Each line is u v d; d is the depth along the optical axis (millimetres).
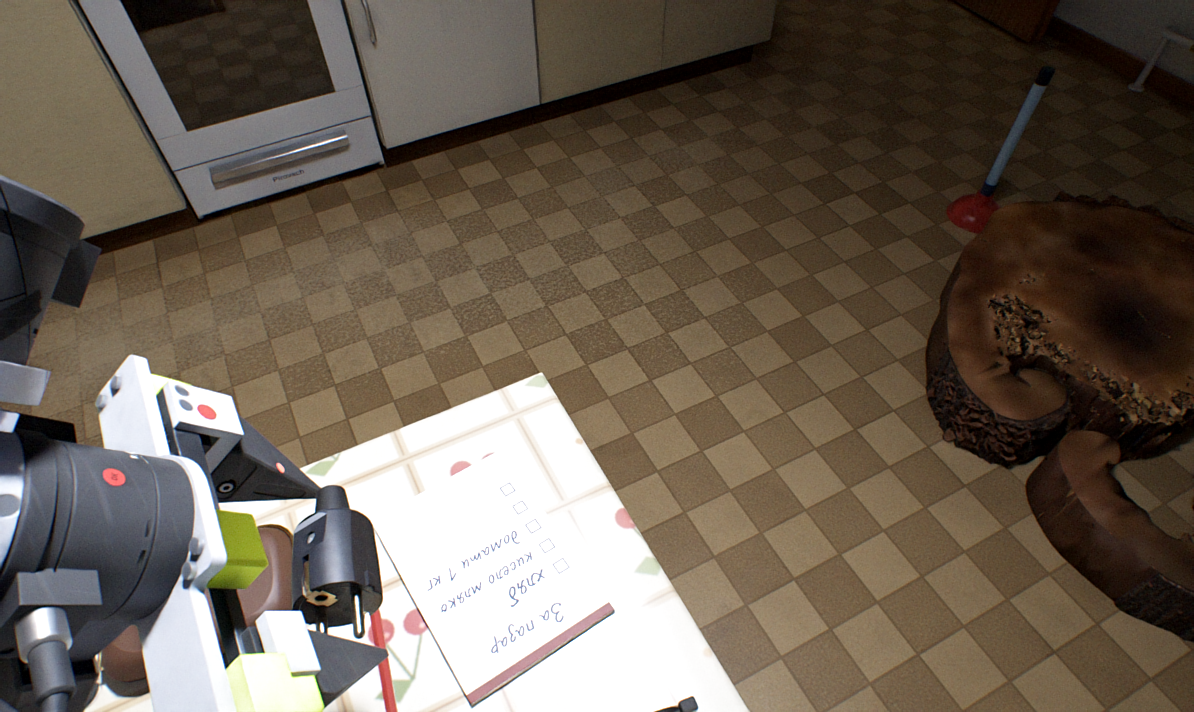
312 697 218
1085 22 2325
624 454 1426
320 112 1789
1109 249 1582
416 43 1746
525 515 510
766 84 2269
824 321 1635
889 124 2120
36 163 1551
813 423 1462
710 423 1468
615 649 455
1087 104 2170
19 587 188
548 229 1851
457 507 515
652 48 2065
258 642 235
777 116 2155
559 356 1586
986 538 1297
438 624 462
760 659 1174
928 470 1388
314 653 237
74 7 1390
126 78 1542
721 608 1229
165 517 224
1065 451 1261
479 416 570
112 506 212
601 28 1946
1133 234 1612
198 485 238
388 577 488
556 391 1526
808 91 2240
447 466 542
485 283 1733
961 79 2271
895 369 1545
